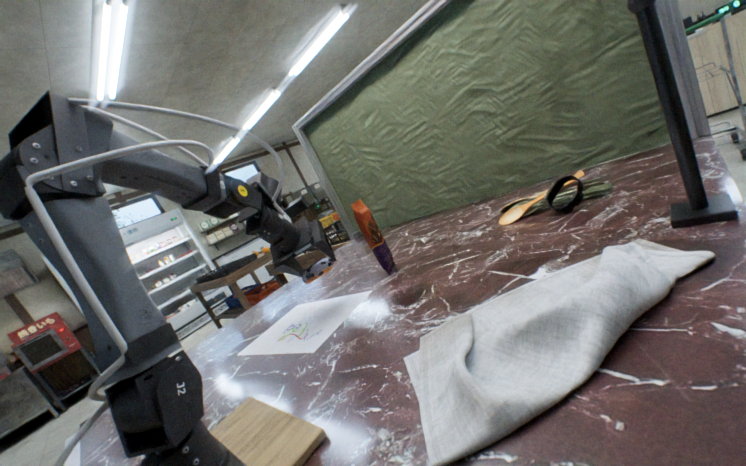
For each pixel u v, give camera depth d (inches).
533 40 31.83
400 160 47.78
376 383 16.19
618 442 8.76
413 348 17.56
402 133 45.52
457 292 21.26
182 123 164.93
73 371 190.33
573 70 31.05
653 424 8.77
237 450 15.59
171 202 240.76
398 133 45.88
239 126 210.33
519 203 29.23
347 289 33.14
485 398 10.91
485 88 36.53
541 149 36.01
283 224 25.49
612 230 19.42
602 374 10.87
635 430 8.84
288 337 28.07
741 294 11.25
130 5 82.70
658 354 10.60
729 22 116.41
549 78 32.42
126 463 20.52
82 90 104.87
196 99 147.59
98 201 13.70
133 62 103.71
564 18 29.66
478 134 39.08
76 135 13.53
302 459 13.33
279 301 42.04
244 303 135.71
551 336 12.27
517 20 31.86
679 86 26.25
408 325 20.19
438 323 18.76
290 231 26.12
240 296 135.12
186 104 147.60
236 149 260.05
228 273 134.37
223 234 256.08
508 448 10.01
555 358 11.97
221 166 270.45
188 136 185.42
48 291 189.30
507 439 10.30
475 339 15.56
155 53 104.61
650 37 14.69
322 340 24.13
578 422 9.76
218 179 20.55
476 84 36.85
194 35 105.28
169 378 13.37
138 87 117.78
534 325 12.67
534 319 12.68
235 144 245.36
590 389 10.57
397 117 44.90
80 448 26.54
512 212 29.16
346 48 173.11
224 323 192.71
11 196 11.92
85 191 13.17
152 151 17.15
